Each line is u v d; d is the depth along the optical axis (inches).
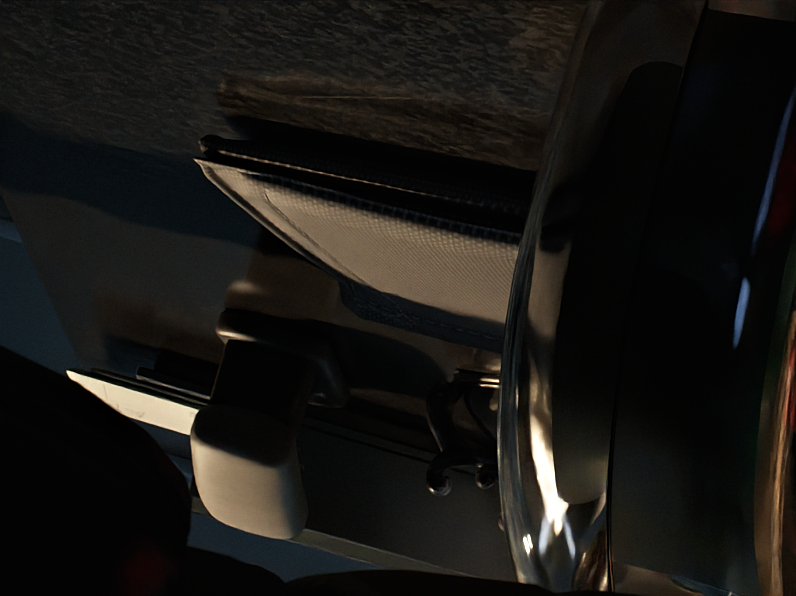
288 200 14.28
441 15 10.84
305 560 74.00
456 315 16.53
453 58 11.55
